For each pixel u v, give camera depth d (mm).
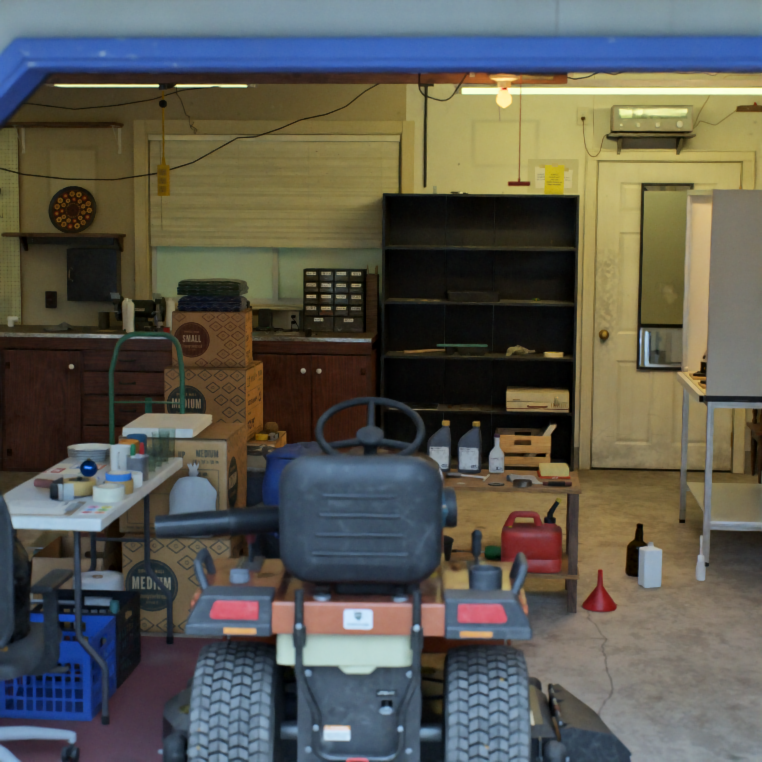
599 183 10095
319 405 9826
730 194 7406
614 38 3289
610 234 10126
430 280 10245
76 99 10359
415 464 4183
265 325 10210
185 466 6389
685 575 7457
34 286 10534
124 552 6394
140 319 10243
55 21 3433
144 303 10221
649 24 3312
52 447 10025
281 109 10236
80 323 10533
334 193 10288
